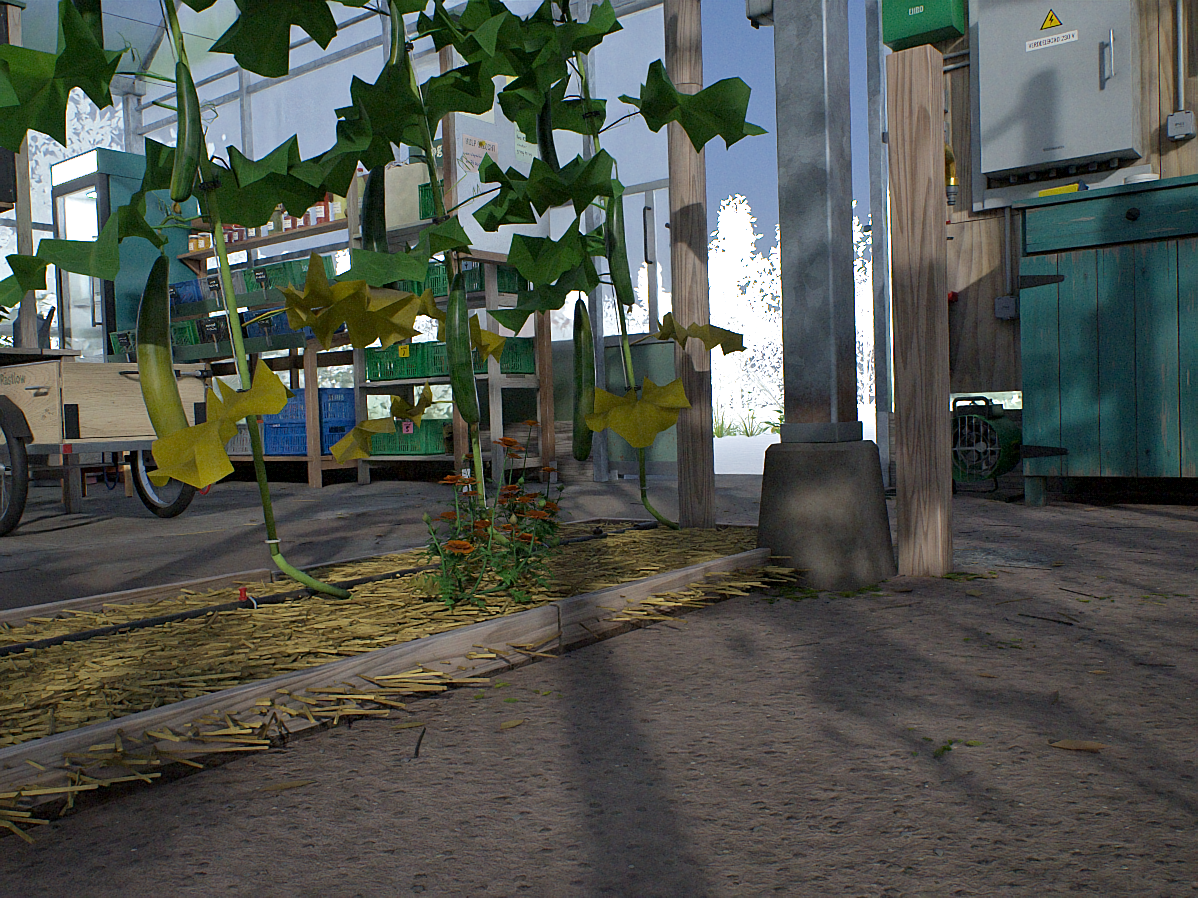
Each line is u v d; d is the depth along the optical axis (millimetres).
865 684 1130
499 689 1159
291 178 1419
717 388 21339
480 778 877
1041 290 2862
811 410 1758
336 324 1376
